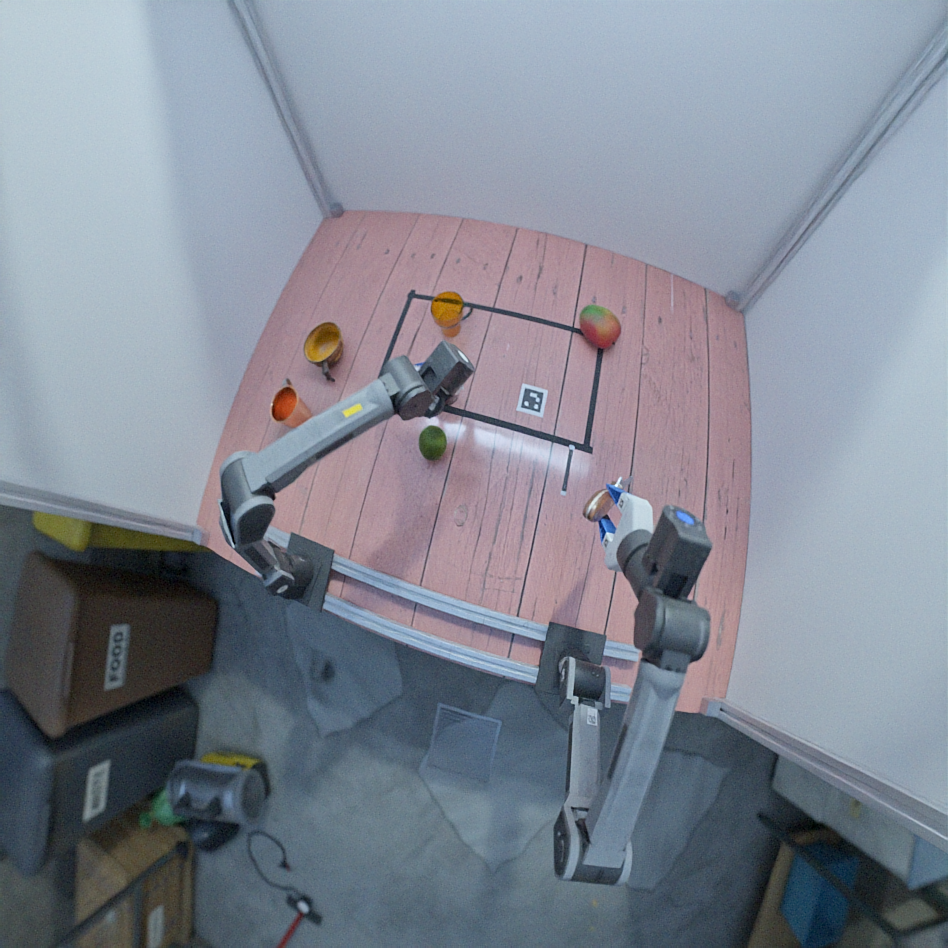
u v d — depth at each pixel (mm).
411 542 771
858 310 446
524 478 804
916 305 311
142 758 864
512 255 950
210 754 1155
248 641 1392
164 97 341
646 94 509
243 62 455
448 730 1336
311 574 701
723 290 920
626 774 284
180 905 908
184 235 522
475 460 812
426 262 945
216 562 1472
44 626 543
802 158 466
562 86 549
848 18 231
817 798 901
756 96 412
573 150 695
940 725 201
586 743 443
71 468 381
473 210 953
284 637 1406
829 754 329
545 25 434
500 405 842
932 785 185
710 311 922
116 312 417
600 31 420
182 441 682
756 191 594
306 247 978
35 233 234
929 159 250
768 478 729
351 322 900
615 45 437
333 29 457
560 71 518
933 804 168
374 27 460
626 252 945
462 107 642
